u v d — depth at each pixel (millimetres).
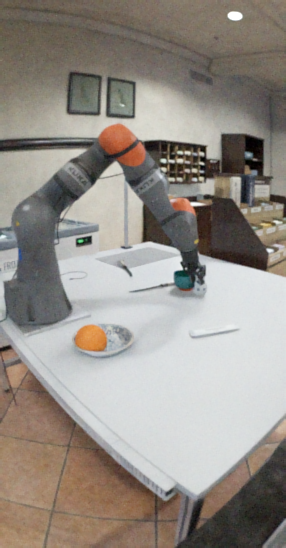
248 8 2181
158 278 1645
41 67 2494
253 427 653
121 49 3063
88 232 2619
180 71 3811
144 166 1122
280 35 2730
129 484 1227
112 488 1196
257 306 1310
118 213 3705
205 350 993
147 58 3364
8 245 2130
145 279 1630
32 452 1360
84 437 1520
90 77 2915
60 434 1522
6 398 1756
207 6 2271
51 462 1315
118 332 1079
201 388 809
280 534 298
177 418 699
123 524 992
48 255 1084
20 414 1635
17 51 2237
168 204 1164
